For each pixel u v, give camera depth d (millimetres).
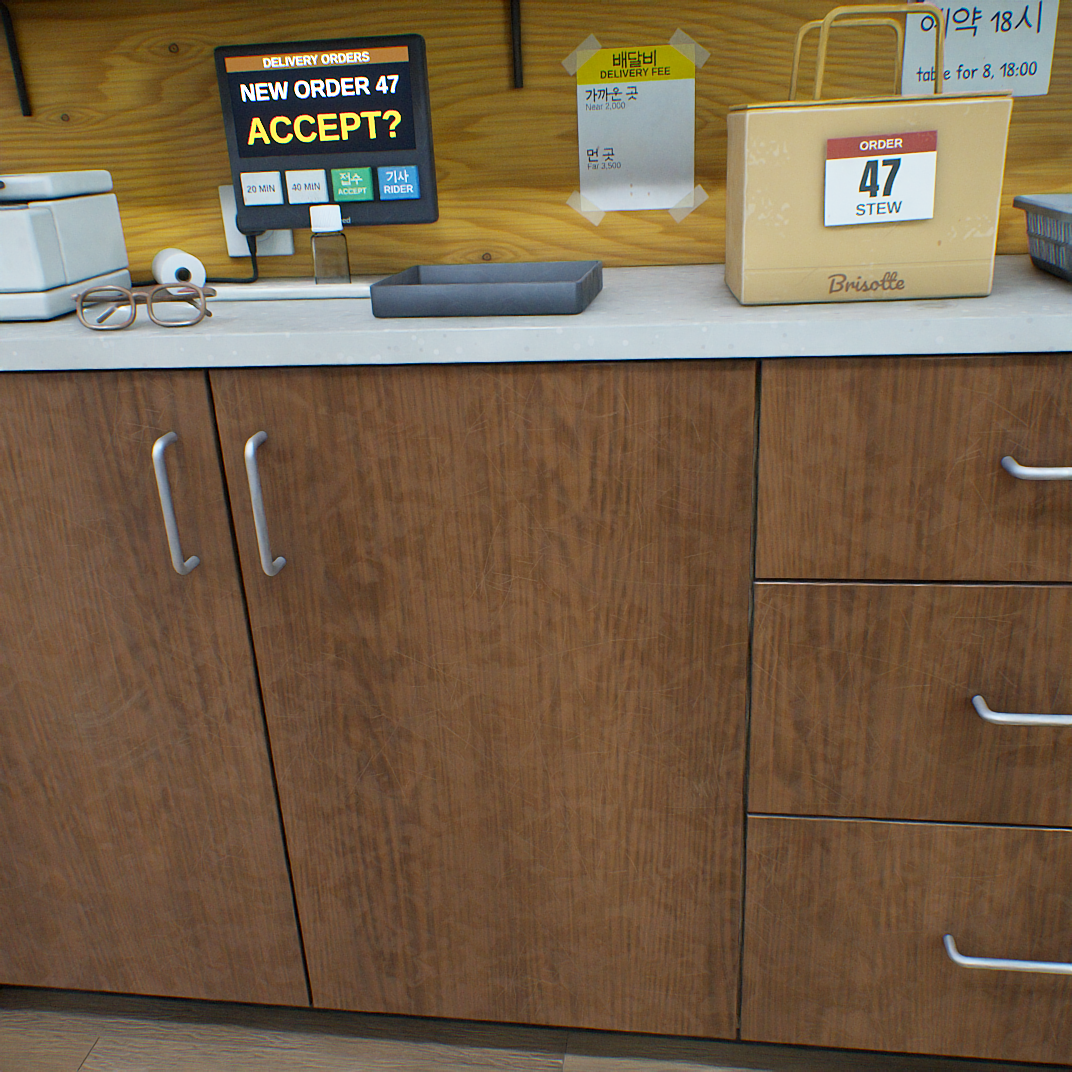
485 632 1019
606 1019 1183
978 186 878
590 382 912
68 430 1000
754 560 959
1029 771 993
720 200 1184
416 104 1096
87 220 1113
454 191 1221
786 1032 1154
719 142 1162
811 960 1112
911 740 998
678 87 1146
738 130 923
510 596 1001
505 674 1033
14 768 1167
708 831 1069
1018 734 980
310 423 963
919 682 975
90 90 1236
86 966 1267
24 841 1205
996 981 1089
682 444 921
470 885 1138
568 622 1002
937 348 851
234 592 1042
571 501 956
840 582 951
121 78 1226
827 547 938
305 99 1109
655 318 900
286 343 927
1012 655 952
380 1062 1276
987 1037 1118
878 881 1063
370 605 1026
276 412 963
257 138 1131
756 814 1057
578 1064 1259
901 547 928
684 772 1047
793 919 1095
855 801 1032
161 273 1147
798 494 923
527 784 1079
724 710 1014
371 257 1263
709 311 920
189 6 1186
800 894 1082
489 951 1170
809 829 1051
